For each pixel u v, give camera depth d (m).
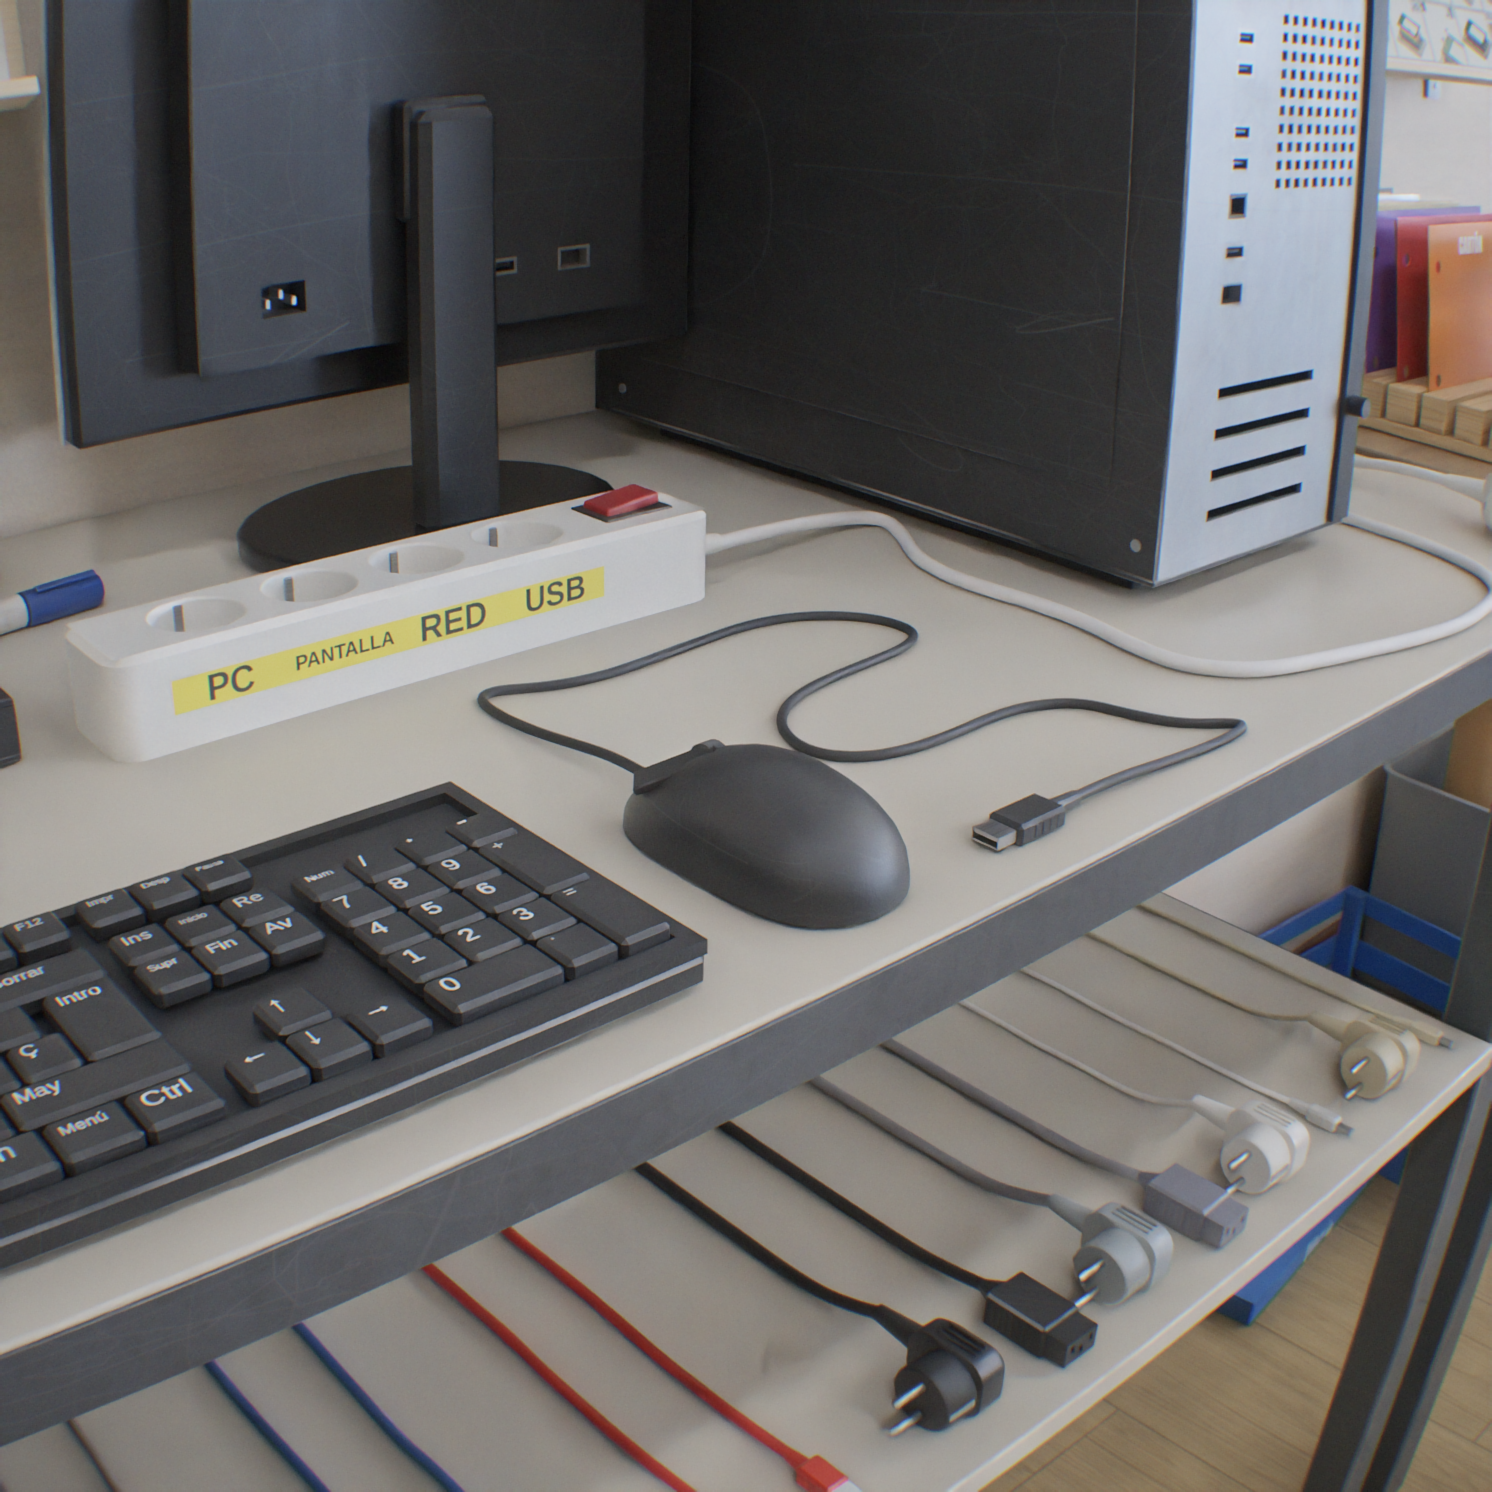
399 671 0.726
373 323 0.844
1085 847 0.609
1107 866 0.605
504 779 0.650
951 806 0.637
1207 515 0.921
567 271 0.912
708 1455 0.758
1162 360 0.784
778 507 0.965
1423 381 1.180
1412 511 1.000
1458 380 1.184
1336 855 2.144
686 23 0.941
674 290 0.997
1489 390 1.173
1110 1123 1.000
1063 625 0.808
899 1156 0.973
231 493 0.982
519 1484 0.736
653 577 0.804
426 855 0.547
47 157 0.743
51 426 0.912
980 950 0.568
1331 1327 1.597
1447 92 1.813
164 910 0.515
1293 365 0.852
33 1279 0.386
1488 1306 1.604
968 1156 0.973
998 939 0.573
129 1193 0.403
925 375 0.896
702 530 0.817
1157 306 0.778
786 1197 0.938
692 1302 0.858
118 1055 0.439
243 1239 0.408
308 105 0.781
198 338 0.785
